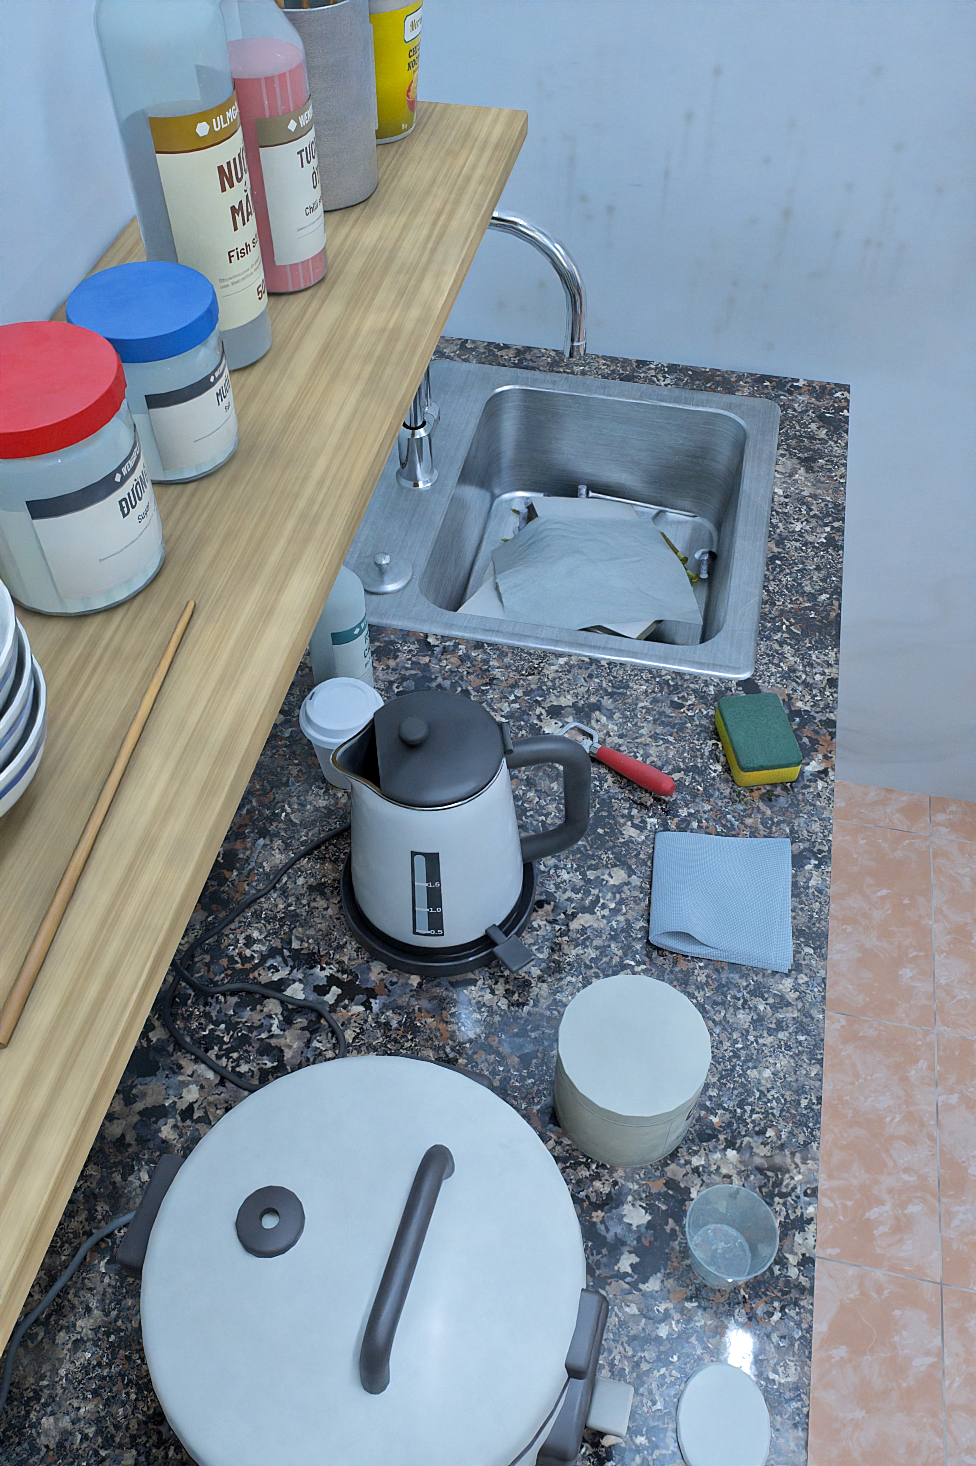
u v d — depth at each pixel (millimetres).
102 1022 453
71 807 517
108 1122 994
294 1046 1036
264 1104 762
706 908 1103
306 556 618
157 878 494
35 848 503
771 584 1402
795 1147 979
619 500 1725
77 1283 914
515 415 1684
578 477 1738
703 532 1718
